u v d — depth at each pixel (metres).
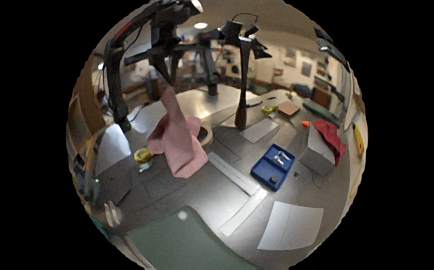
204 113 0.456
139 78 2.433
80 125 0.273
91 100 0.344
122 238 0.065
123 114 0.333
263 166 0.219
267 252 0.081
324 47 0.157
